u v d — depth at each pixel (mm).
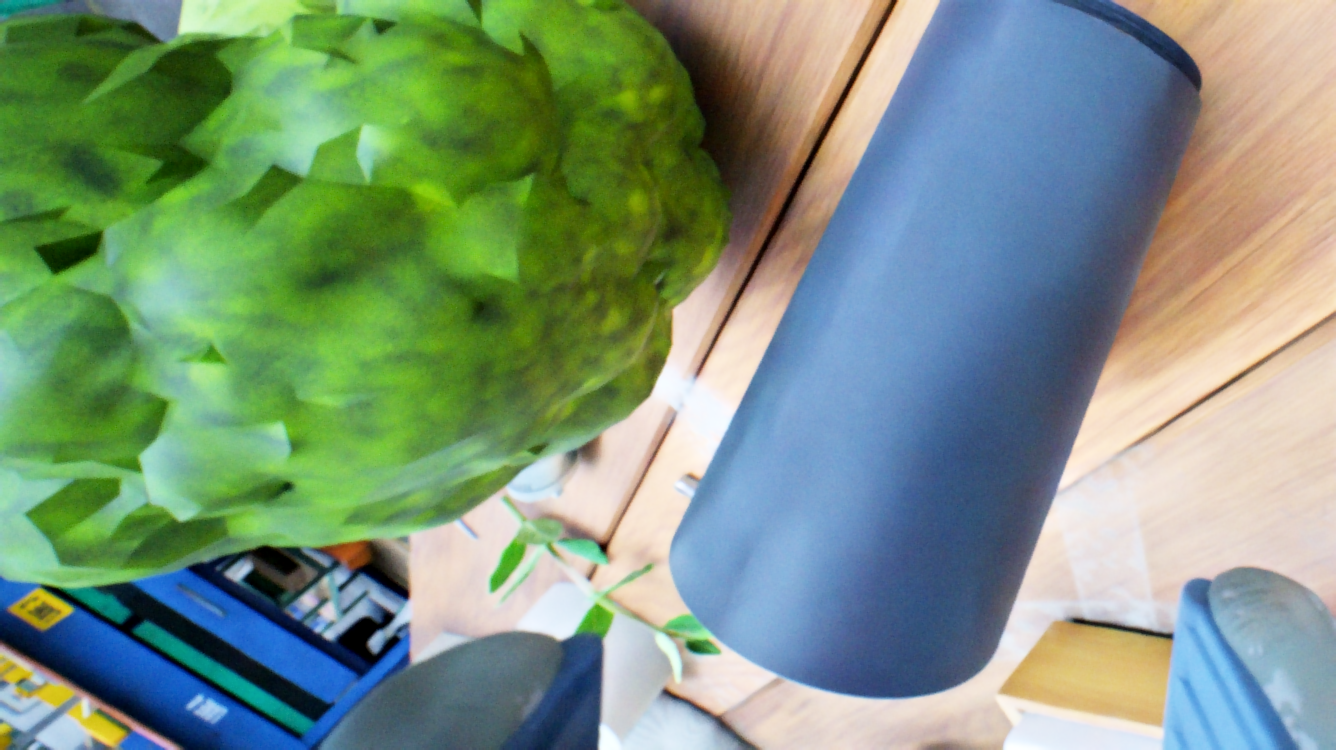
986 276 97
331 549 2465
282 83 116
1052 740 245
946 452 92
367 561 2597
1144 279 186
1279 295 176
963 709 375
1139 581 261
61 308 102
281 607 3850
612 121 159
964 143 101
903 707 400
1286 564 230
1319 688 50
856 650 86
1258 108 152
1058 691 255
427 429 127
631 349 166
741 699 494
